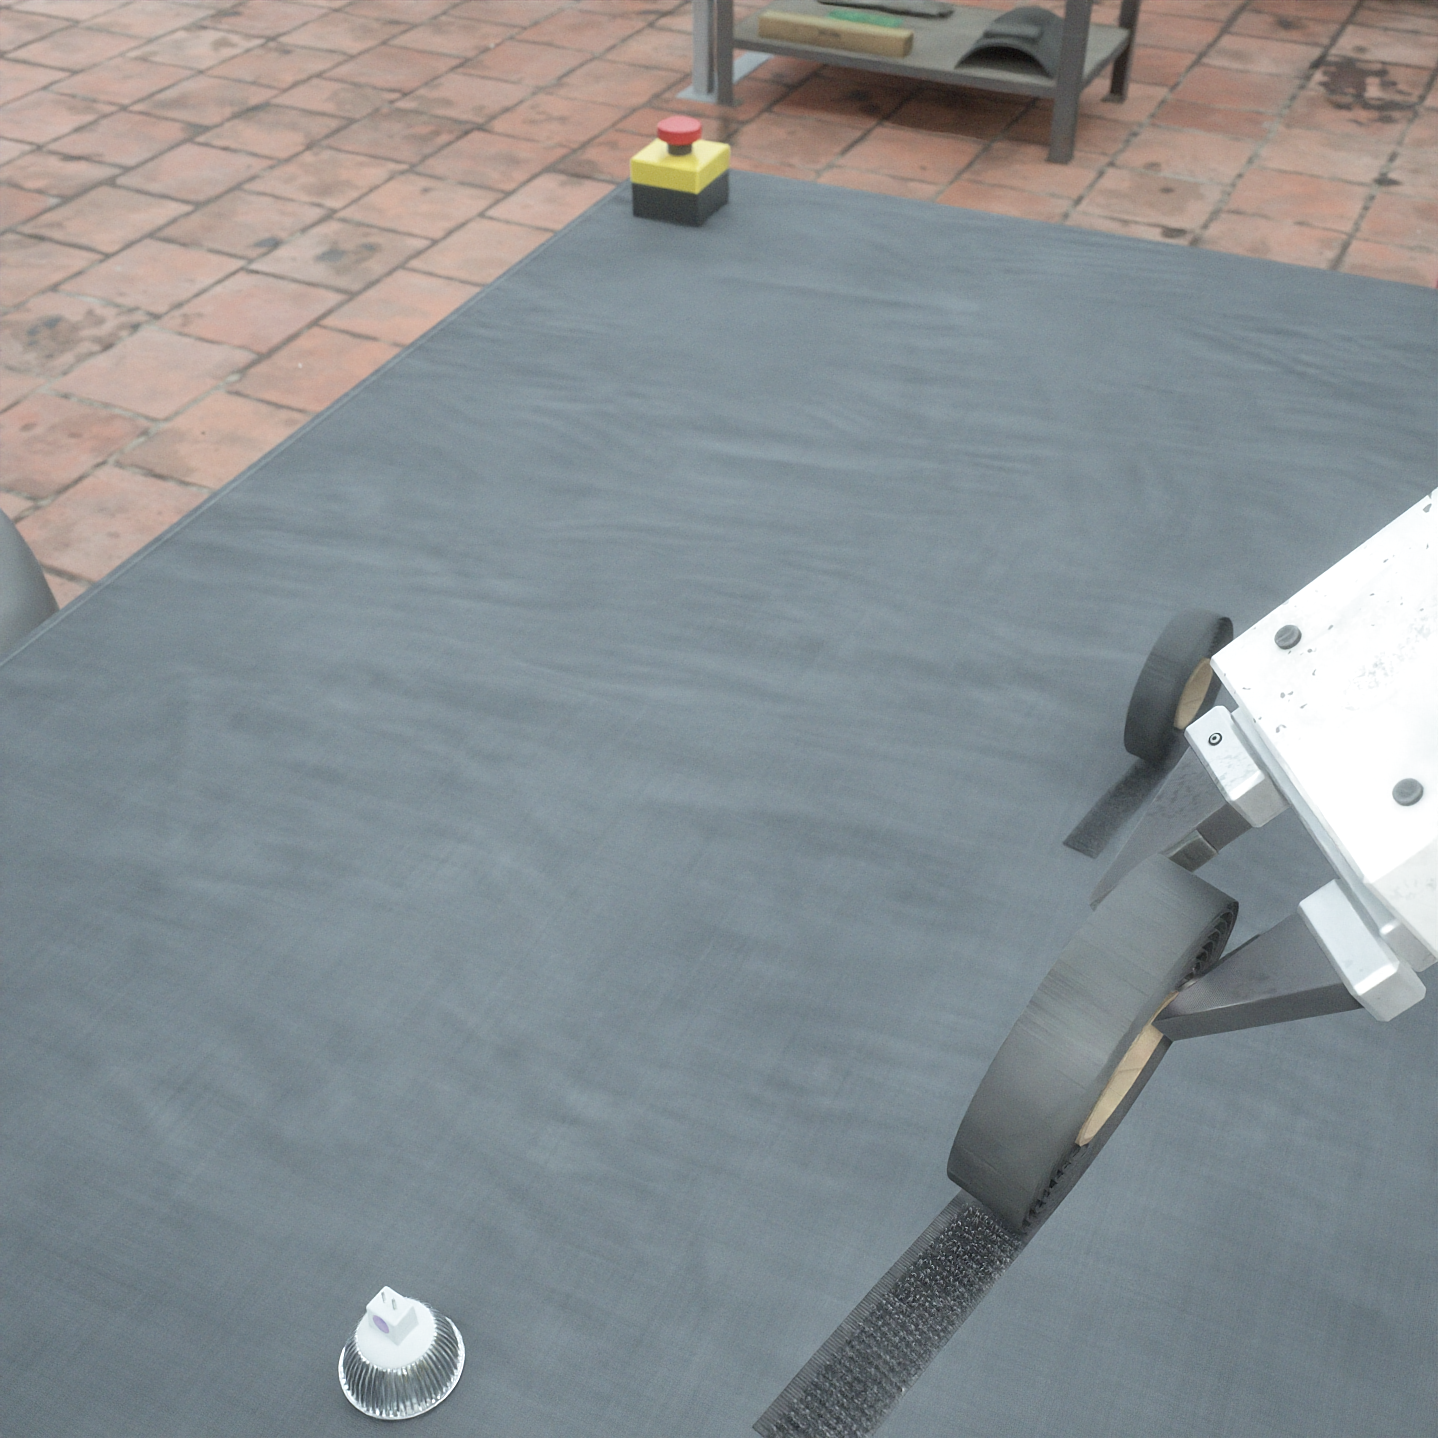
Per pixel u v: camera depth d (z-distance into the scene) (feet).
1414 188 12.145
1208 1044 2.714
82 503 8.987
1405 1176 2.519
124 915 2.948
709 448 4.162
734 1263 2.412
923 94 13.679
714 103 13.553
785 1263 2.412
